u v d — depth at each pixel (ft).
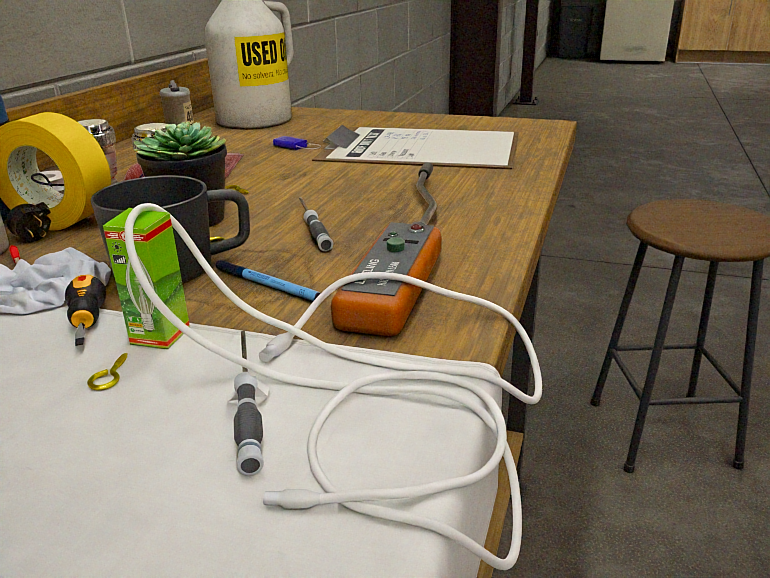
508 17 17.317
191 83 4.553
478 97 12.273
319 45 6.714
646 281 8.747
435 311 2.006
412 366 1.697
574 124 4.125
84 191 2.555
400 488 1.289
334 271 2.276
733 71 23.271
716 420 6.151
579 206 11.357
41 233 2.548
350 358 1.756
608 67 24.634
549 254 9.589
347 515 1.278
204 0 4.797
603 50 25.277
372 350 1.808
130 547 1.219
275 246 2.483
